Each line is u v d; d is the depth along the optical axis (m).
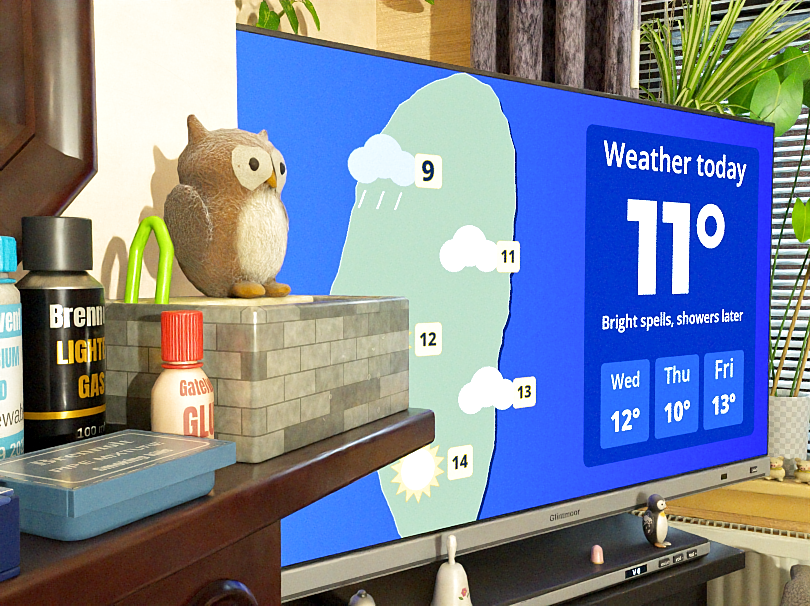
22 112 0.463
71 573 0.269
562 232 1.187
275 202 0.528
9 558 0.271
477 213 1.091
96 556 0.279
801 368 1.655
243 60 0.889
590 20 1.675
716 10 1.827
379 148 0.996
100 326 0.409
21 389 0.368
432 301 1.052
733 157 1.426
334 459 0.428
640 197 1.286
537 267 1.160
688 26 1.687
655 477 1.332
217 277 0.512
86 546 0.281
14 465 0.309
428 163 1.040
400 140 1.014
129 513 0.301
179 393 0.376
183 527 0.319
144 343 0.426
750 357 1.478
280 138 0.918
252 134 0.523
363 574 1.001
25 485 0.283
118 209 0.563
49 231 0.393
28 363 0.391
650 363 1.315
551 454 1.190
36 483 0.283
